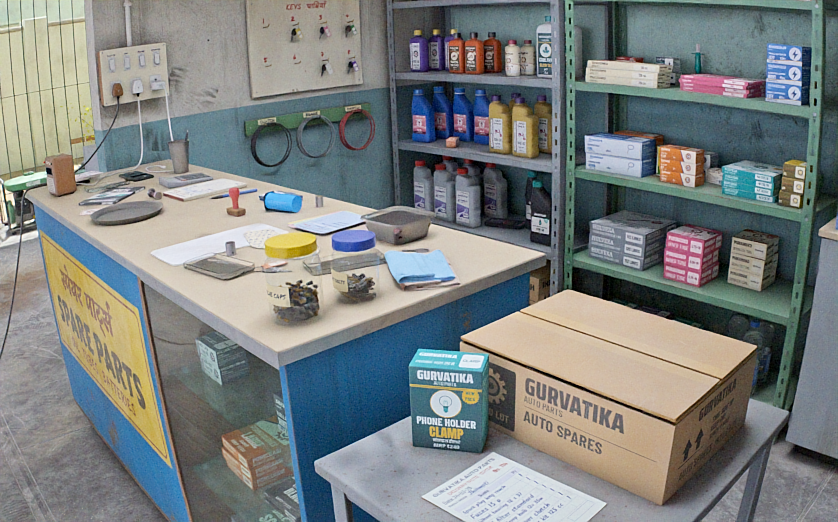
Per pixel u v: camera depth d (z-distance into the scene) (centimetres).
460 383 94.9
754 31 221.5
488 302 127.9
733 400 92.7
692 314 271.4
